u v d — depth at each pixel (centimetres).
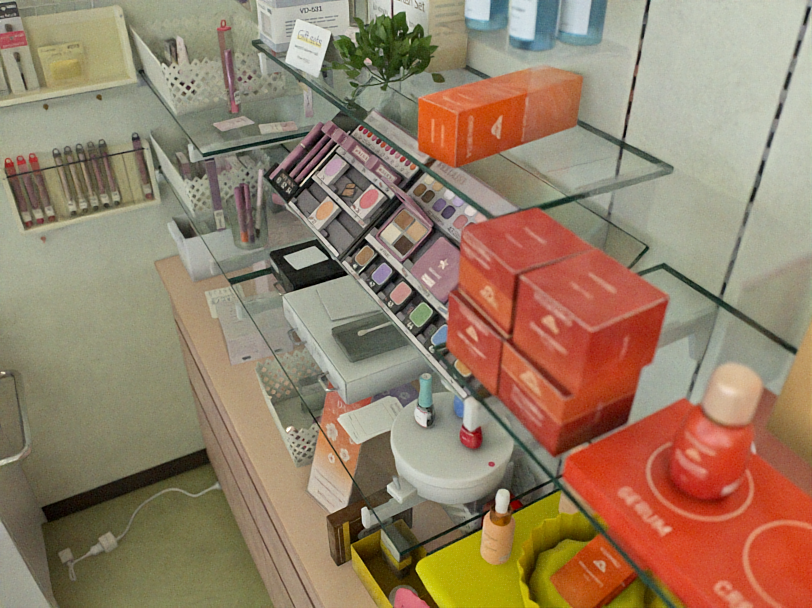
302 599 125.2
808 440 48.0
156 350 187.1
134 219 165.0
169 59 141.2
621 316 43.5
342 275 116.0
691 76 61.2
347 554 103.0
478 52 88.5
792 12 51.2
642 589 65.1
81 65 137.6
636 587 64.9
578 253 49.7
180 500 205.4
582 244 50.7
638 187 70.9
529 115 67.9
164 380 193.5
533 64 79.8
